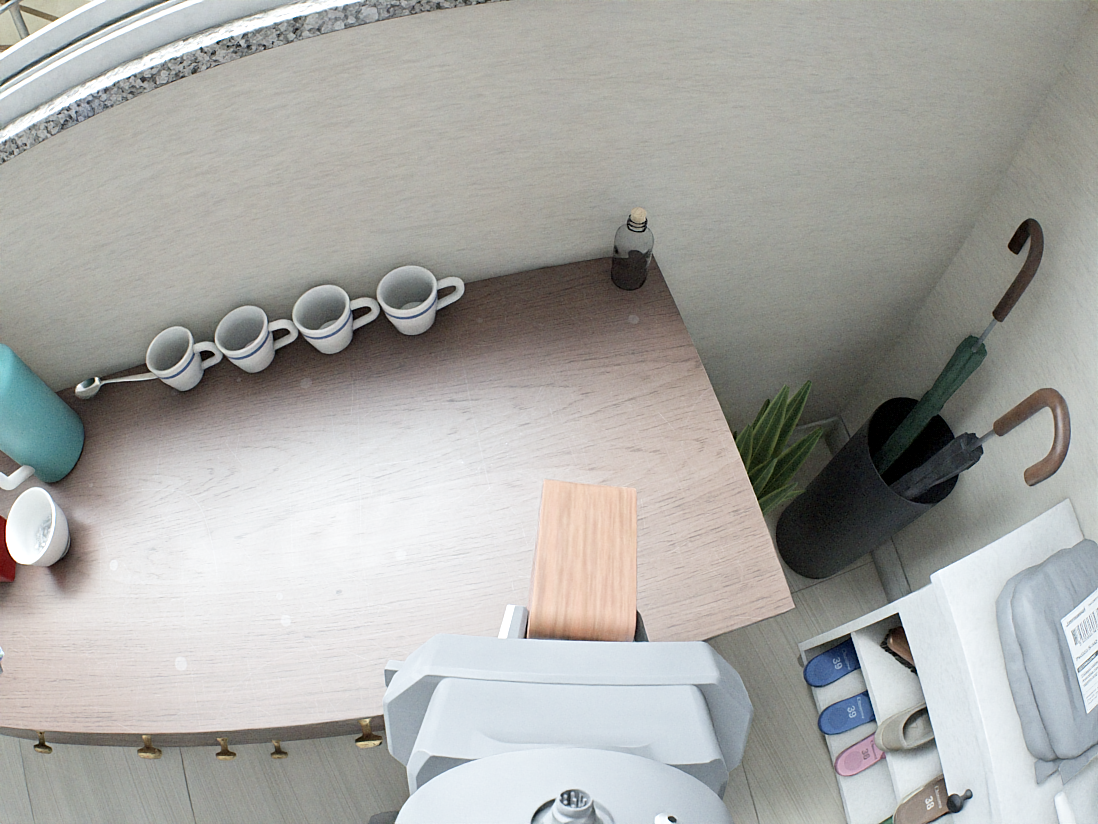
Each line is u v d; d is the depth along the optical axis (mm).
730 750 182
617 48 477
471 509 560
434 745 147
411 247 633
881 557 1290
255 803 1055
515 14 428
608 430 598
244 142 461
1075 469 691
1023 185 687
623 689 178
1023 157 667
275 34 366
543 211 636
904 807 775
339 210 563
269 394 615
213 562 529
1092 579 551
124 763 1057
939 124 613
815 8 457
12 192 390
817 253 809
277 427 598
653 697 173
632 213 596
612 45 473
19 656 459
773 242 767
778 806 1066
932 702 686
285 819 1044
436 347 642
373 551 540
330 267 625
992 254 802
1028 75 538
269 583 522
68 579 508
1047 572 570
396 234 612
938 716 670
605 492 258
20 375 468
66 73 337
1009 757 529
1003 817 488
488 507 562
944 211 776
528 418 604
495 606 519
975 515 956
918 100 574
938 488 979
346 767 1115
